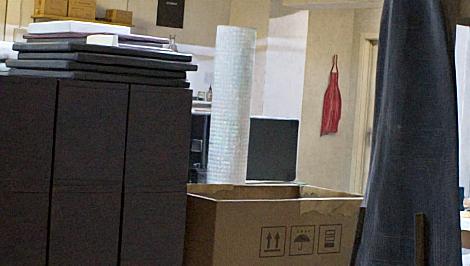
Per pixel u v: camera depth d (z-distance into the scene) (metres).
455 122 1.264
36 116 1.678
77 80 1.726
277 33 8.530
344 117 10.027
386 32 1.337
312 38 9.639
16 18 7.500
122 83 1.814
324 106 9.773
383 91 1.336
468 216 3.907
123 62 1.781
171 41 8.442
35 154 1.682
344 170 10.050
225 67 2.398
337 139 9.982
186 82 1.898
